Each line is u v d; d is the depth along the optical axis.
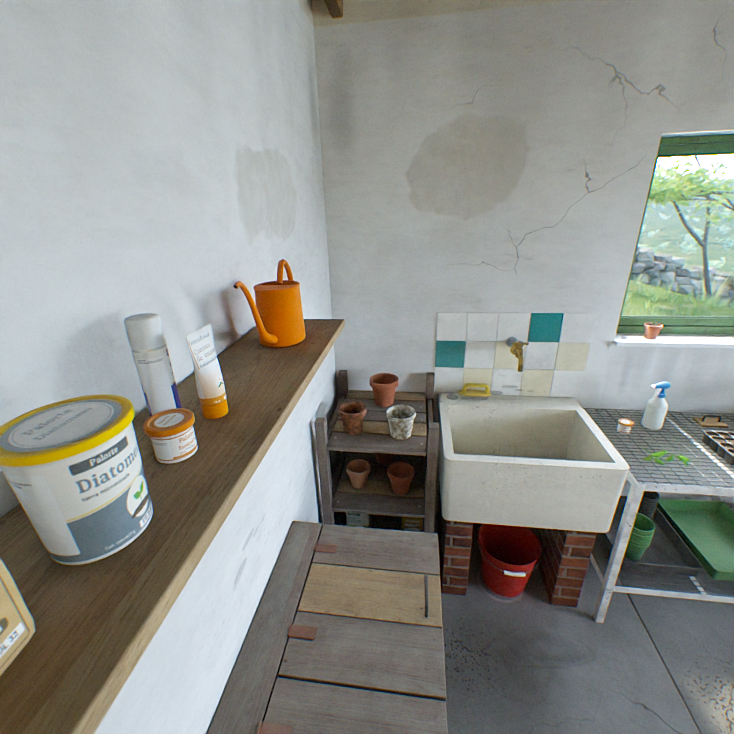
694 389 1.911
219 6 0.846
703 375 1.879
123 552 0.370
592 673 1.591
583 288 1.802
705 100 1.482
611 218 1.677
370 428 1.788
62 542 0.345
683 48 1.434
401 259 1.866
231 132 0.913
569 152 1.607
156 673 0.689
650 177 1.601
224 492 0.444
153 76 0.645
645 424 1.827
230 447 0.527
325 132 1.702
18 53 0.430
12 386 0.432
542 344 1.922
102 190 0.547
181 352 0.740
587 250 1.738
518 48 1.500
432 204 1.753
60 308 0.487
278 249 1.235
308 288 1.582
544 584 1.956
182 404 0.649
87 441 0.321
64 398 0.496
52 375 0.479
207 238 0.821
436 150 1.669
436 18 1.499
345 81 1.618
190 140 0.752
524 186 1.676
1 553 0.373
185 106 0.734
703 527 1.964
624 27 1.434
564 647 1.686
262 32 1.074
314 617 1.096
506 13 1.465
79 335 0.516
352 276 1.930
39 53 0.453
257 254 1.076
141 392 0.635
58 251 0.483
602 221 1.686
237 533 0.995
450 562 1.846
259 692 0.930
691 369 1.876
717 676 1.567
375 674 0.958
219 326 0.879
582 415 1.836
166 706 0.720
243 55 0.964
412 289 1.914
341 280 1.946
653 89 1.490
